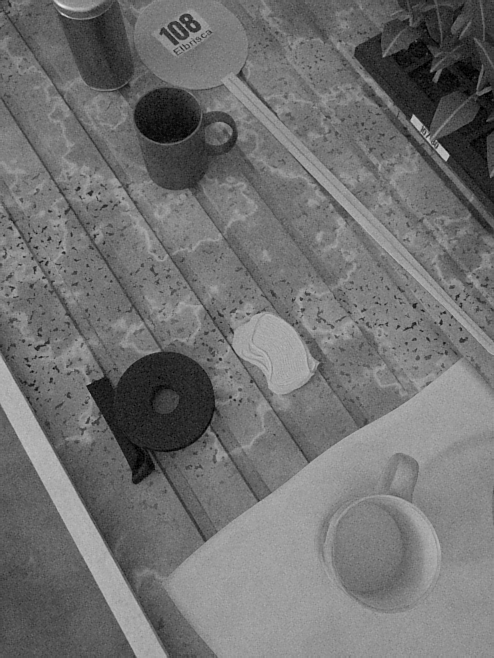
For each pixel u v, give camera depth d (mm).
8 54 808
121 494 634
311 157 758
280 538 621
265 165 758
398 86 723
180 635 593
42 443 625
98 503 631
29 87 792
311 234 728
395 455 579
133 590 604
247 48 810
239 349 683
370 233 726
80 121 784
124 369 676
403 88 722
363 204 741
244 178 752
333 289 714
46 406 662
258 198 743
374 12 834
